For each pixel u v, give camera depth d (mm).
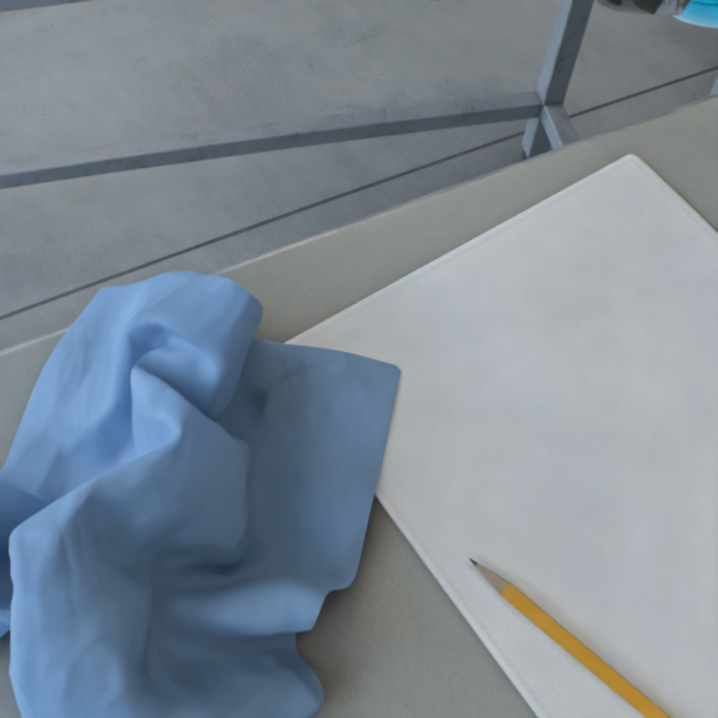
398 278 491
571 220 513
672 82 1574
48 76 1509
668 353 474
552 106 1343
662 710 383
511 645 398
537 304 485
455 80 1547
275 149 1308
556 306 485
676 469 442
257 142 1288
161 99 1494
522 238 505
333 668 392
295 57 1555
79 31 1564
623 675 394
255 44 1566
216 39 1568
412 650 397
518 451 443
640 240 509
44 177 1254
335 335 469
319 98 1511
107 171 1272
